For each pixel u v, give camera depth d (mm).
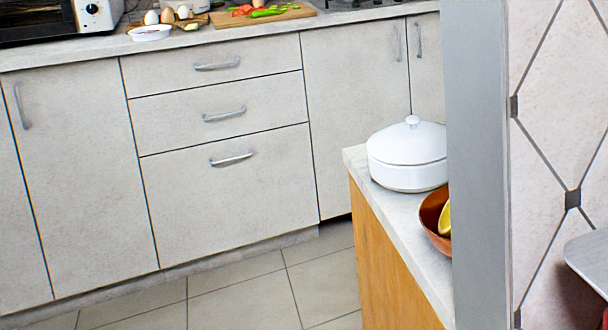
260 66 1846
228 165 1865
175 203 1813
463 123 444
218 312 1767
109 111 1675
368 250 853
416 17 2063
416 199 761
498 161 397
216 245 1901
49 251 1678
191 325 1718
